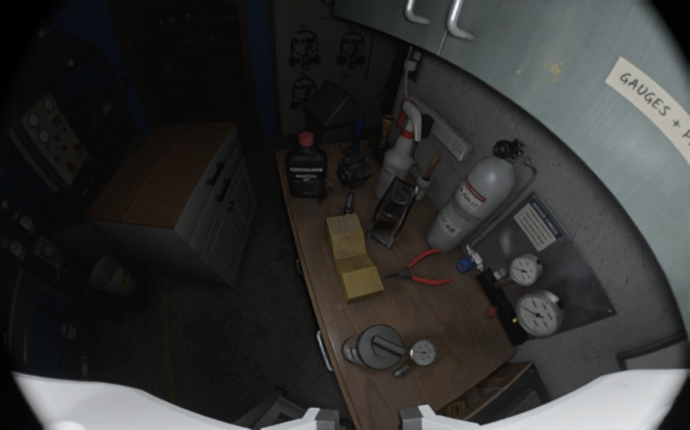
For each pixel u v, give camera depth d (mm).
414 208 727
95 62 804
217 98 2164
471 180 440
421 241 650
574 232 314
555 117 129
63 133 540
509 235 471
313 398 996
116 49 846
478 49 174
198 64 2529
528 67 135
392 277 563
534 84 136
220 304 1233
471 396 588
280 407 795
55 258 653
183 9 1775
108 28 690
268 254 1498
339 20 1420
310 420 69
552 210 356
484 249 559
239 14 1114
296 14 1337
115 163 1035
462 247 653
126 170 814
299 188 649
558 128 130
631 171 82
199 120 2446
